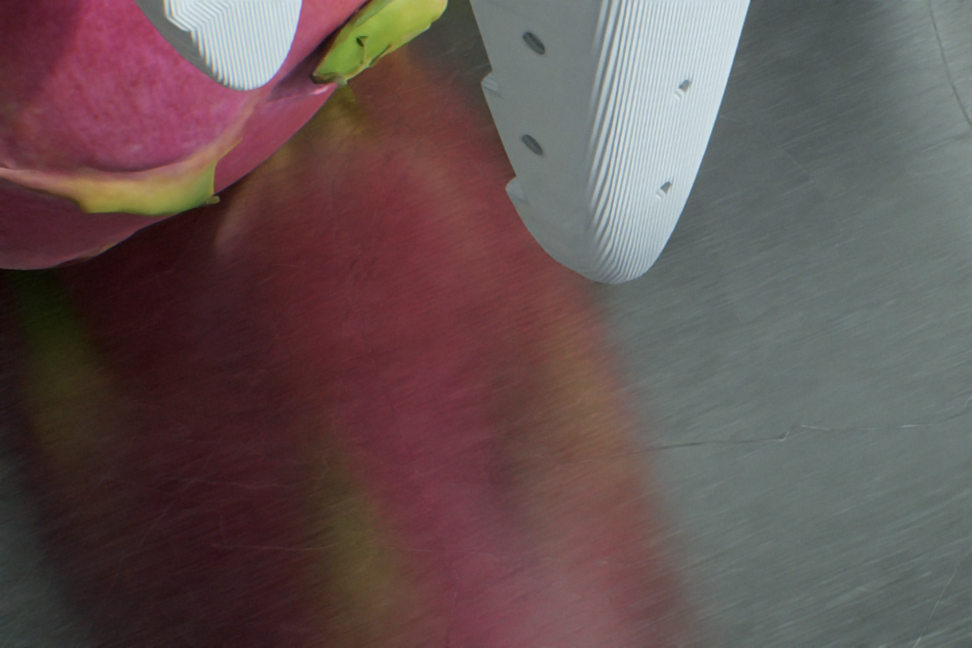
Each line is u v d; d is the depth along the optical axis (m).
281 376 0.240
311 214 0.254
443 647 0.216
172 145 0.207
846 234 0.239
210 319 0.246
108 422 0.240
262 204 0.256
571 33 0.133
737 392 0.229
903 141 0.246
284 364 0.241
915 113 0.248
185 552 0.227
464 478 0.227
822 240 0.239
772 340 0.232
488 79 0.145
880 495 0.218
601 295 0.239
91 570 0.228
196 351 0.244
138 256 0.254
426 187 0.253
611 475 0.225
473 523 0.224
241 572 0.225
